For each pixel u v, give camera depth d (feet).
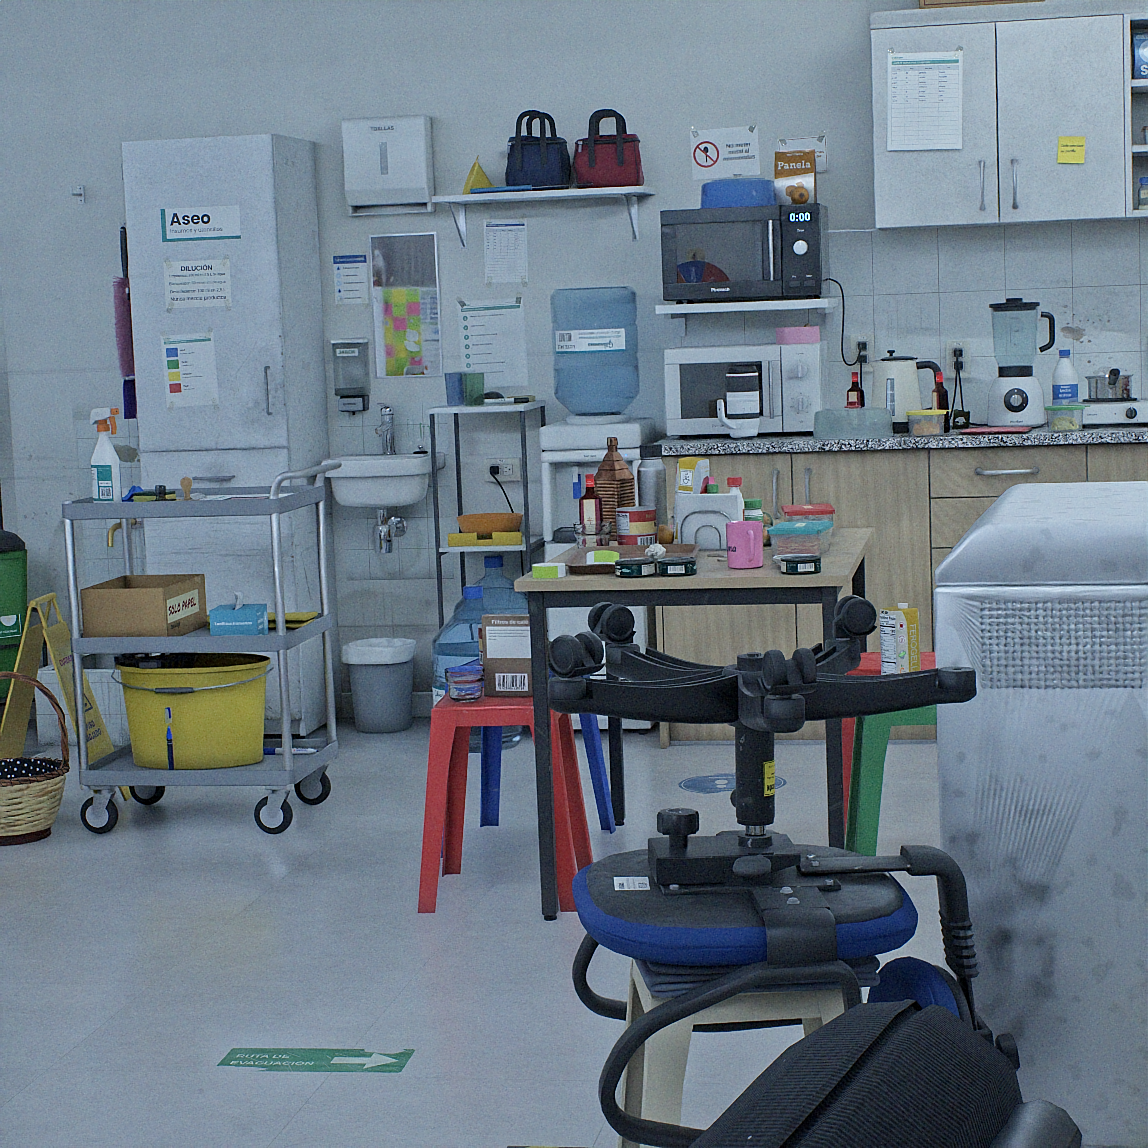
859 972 9.791
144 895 17.990
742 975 9.381
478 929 16.626
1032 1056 11.657
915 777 21.211
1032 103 22.516
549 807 16.676
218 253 23.661
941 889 10.301
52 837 20.148
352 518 25.289
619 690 9.851
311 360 24.601
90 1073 13.781
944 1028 1.768
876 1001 10.787
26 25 25.301
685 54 24.084
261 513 19.507
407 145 24.355
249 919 17.151
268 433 23.788
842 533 18.823
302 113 24.872
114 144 25.281
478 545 23.950
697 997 9.368
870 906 9.744
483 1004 14.835
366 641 24.943
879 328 24.032
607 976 15.342
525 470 23.652
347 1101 13.114
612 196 24.324
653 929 9.588
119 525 25.184
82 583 25.935
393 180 24.424
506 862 18.592
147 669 20.197
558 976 15.386
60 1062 14.008
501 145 24.533
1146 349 23.584
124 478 25.666
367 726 24.507
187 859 19.130
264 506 19.495
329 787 21.000
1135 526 11.279
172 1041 14.329
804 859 10.331
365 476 24.103
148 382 23.952
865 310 24.036
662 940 9.544
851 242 23.981
